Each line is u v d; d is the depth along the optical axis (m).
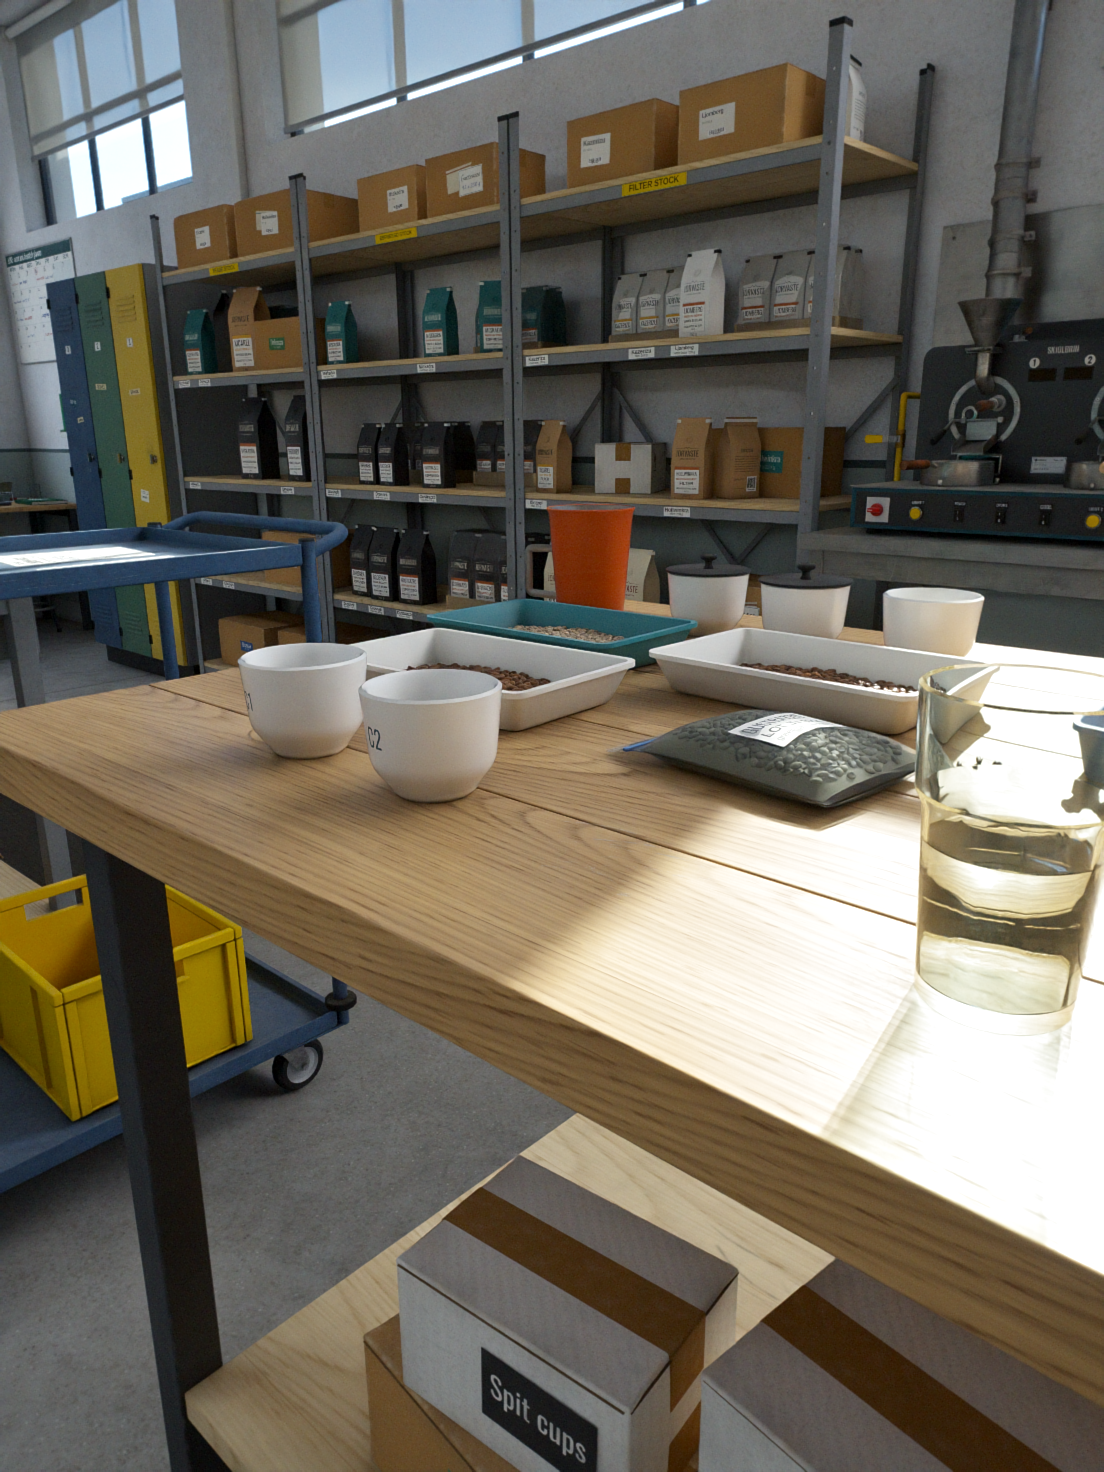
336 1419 0.933
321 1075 1.915
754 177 2.609
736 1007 0.395
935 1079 0.351
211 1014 1.699
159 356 4.442
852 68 2.429
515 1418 0.732
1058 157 2.406
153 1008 0.861
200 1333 0.962
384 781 0.654
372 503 4.344
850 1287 0.688
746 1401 0.609
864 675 0.871
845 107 2.274
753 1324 1.026
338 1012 1.827
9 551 1.744
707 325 2.625
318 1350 1.002
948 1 2.491
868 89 2.655
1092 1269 0.273
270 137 4.309
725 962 0.429
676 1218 1.163
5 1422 1.255
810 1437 0.588
